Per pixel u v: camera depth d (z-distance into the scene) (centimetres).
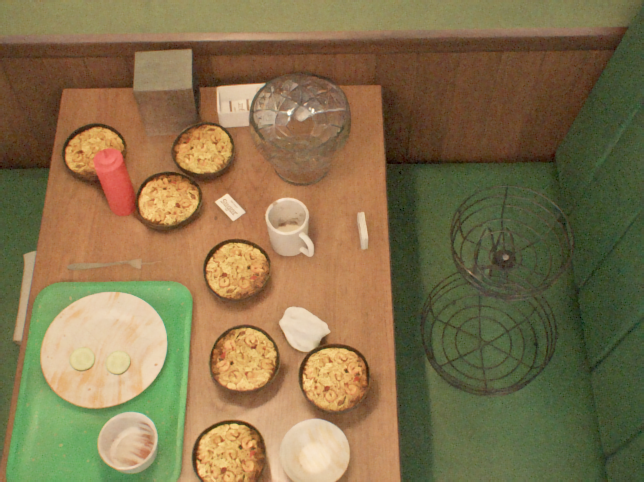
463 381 200.9
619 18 192.7
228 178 193.8
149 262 183.8
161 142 198.6
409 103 215.0
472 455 192.8
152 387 170.8
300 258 184.2
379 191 191.8
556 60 202.8
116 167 176.3
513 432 195.1
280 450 161.2
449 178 227.2
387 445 165.2
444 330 205.4
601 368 194.1
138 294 179.7
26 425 166.7
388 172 228.8
